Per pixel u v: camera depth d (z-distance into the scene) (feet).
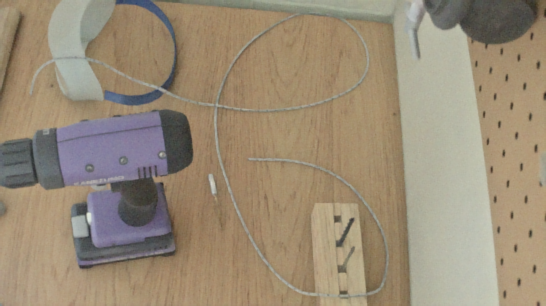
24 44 3.001
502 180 1.665
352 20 3.251
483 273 1.916
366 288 2.603
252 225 2.686
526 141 1.540
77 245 2.450
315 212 2.621
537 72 1.501
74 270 2.518
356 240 2.576
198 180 2.758
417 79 2.801
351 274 2.507
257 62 3.072
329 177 2.824
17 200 2.630
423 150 2.642
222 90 2.980
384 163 2.883
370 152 2.902
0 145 1.973
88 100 2.889
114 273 2.531
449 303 2.174
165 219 2.444
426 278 2.450
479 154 2.043
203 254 2.607
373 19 3.331
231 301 2.527
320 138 2.911
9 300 2.428
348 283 2.488
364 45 3.174
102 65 2.984
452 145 2.303
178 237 2.630
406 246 2.705
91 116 2.852
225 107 2.922
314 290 2.580
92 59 2.708
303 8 3.286
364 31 3.225
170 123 2.026
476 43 1.919
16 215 2.599
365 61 3.137
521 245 1.514
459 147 2.231
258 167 2.814
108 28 3.087
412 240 2.681
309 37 3.172
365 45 3.171
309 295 2.568
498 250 1.645
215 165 2.799
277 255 2.635
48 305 2.439
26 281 2.473
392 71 3.125
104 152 1.976
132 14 3.139
